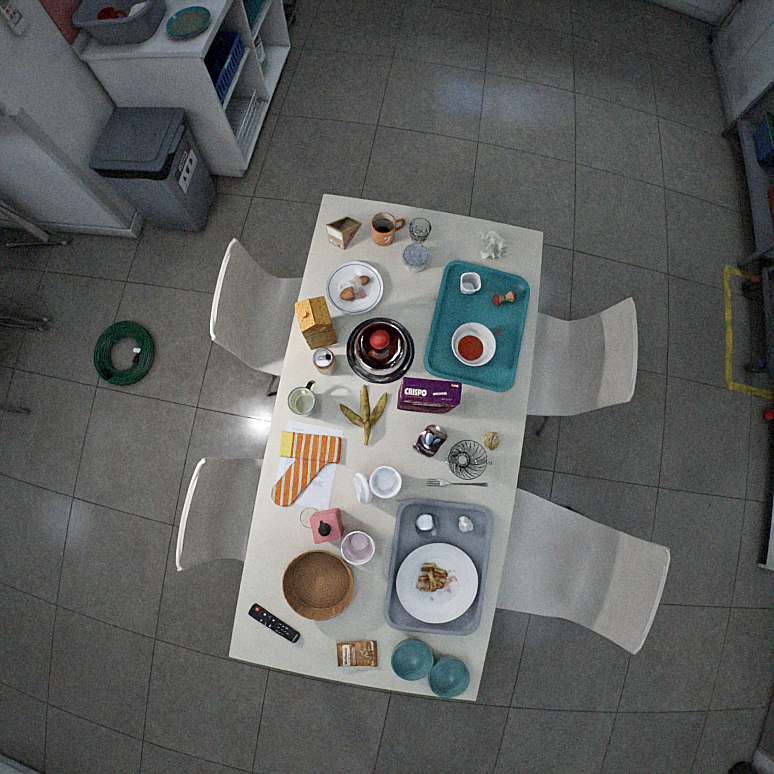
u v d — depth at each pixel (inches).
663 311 86.74
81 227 87.97
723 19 93.60
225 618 77.72
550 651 75.90
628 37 100.56
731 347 85.27
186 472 82.34
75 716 73.81
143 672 75.76
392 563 50.80
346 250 58.21
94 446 83.29
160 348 86.47
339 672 49.43
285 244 89.80
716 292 87.46
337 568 51.44
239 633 50.29
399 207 59.22
